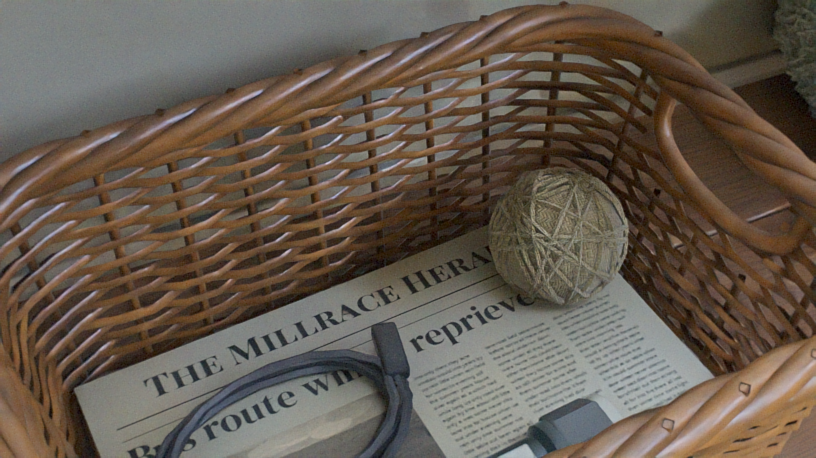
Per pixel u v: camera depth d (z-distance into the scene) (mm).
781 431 438
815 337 378
